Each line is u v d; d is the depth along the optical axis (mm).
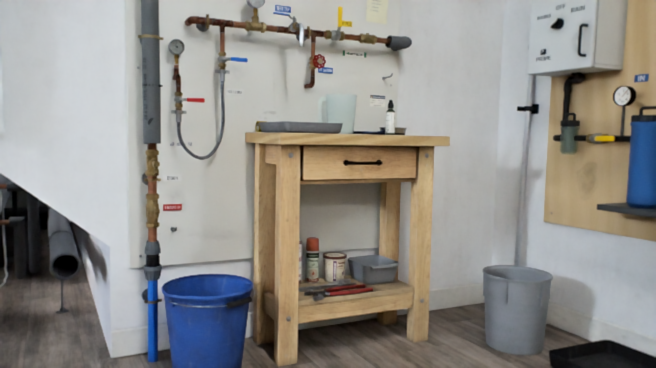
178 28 1888
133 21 1824
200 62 1929
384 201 2234
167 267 1956
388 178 2009
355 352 1979
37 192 1760
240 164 2023
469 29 2444
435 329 2234
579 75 2086
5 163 1716
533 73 2148
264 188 1992
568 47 2004
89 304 2482
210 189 1982
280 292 1825
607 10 1937
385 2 2228
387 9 2236
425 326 2099
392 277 2121
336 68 2159
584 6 1945
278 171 1806
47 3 1729
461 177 2496
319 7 2106
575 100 2173
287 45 2063
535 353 2001
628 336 2009
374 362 1896
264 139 1840
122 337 1900
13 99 1711
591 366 1903
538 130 2357
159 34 1796
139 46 1839
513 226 2493
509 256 2519
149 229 1833
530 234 2408
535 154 2374
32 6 1713
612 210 1872
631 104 1971
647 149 1802
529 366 1896
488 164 2558
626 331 2015
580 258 2188
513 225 2493
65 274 1985
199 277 1943
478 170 2535
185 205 1948
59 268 2059
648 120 1795
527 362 1930
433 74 2381
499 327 2010
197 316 1690
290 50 2070
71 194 1802
